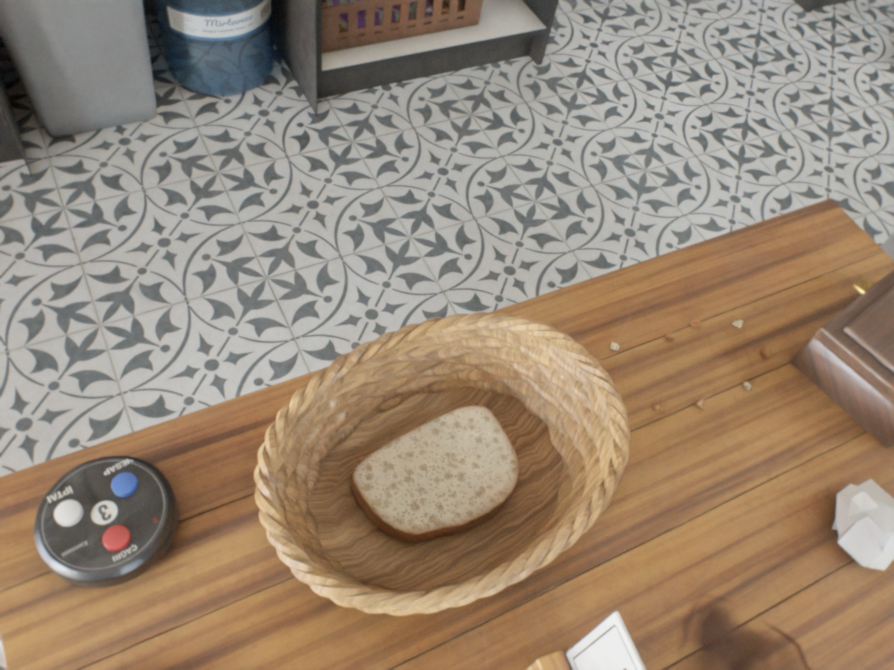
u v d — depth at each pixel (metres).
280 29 1.937
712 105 2.125
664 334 0.652
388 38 1.898
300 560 0.430
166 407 1.386
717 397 0.621
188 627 0.470
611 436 0.519
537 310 0.649
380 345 0.522
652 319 0.659
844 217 0.768
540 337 0.549
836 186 1.991
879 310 0.621
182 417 0.551
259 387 1.434
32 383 1.380
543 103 2.034
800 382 0.641
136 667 0.454
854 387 0.610
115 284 1.526
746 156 2.014
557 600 0.509
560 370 0.558
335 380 0.509
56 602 0.469
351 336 1.527
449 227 1.732
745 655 0.503
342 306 1.567
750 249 0.724
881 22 2.504
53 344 1.431
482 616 0.497
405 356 0.545
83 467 0.494
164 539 0.478
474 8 1.947
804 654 0.509
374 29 1.858
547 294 0.661
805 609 0.527
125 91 1.710
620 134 2.000
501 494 0.523
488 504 0.518
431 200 1.774
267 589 0.489
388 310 1.576
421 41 1.924
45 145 1.718
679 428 0.599
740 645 0.507
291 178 1.757
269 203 1.704
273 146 1.810
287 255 1.625
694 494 0.567
